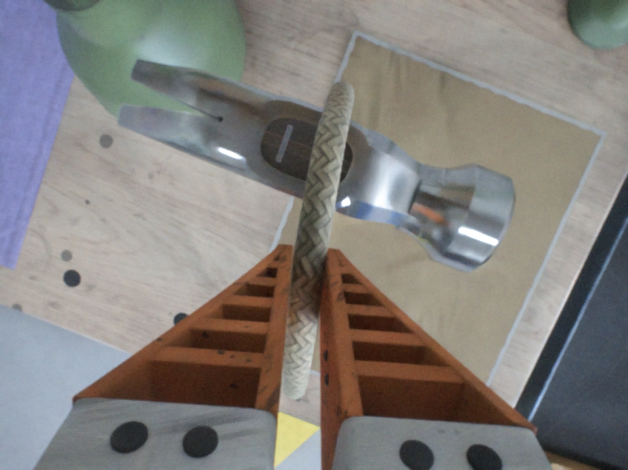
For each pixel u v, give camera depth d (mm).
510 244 415
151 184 419
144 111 161
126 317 437
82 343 1388
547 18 390
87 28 253
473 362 431
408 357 80
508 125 402
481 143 405
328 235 111
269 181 142
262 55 402
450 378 70
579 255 415
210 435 54
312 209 109
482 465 54
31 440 1435
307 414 444
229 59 335
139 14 261
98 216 425
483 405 66
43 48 406
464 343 429
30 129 414
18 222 427
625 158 403
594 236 413
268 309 86
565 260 416
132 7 253
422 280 422
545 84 397
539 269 417
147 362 67
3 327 1390
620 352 510
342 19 396
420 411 73
